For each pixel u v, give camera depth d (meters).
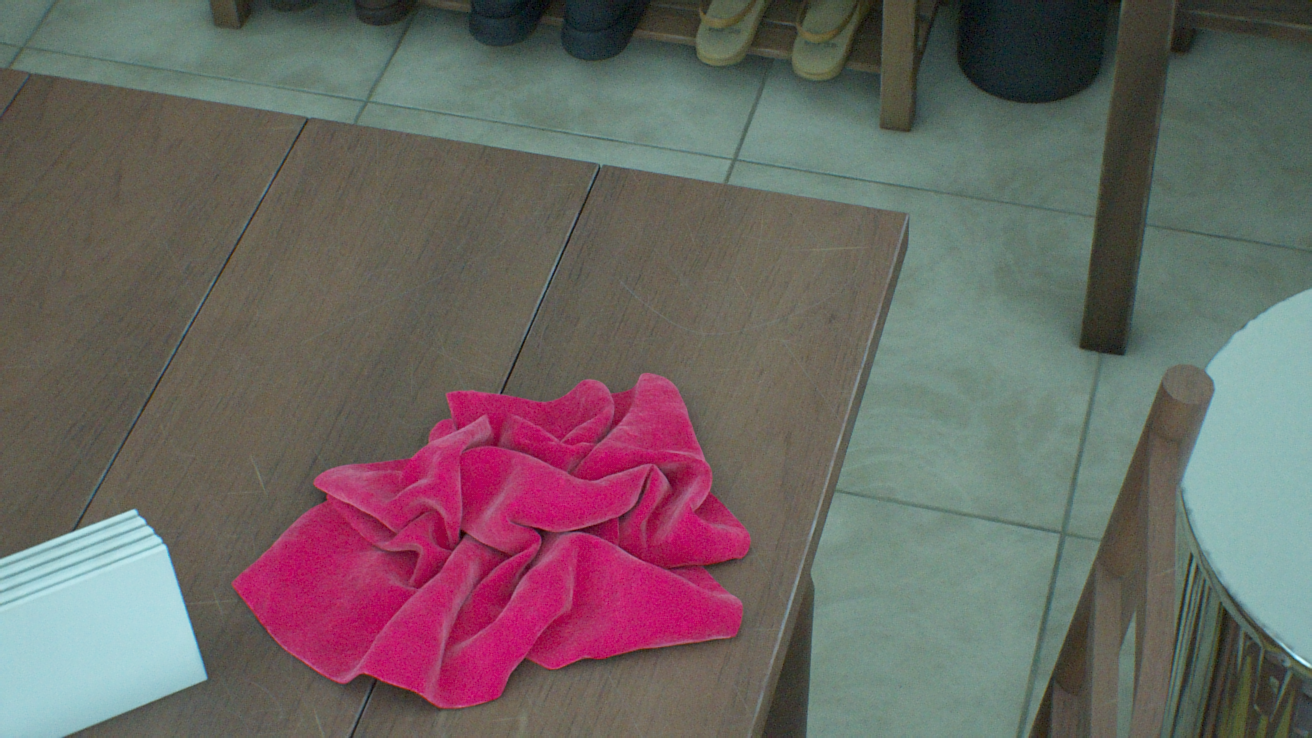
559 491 1.346
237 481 1.422
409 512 1.358
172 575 1.253
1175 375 1.244
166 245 1.563
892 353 2.493
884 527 2.335
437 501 1.348
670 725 1.290
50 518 1.408
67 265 1.554
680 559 1.352
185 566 1.379
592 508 1.346
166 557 1.242
